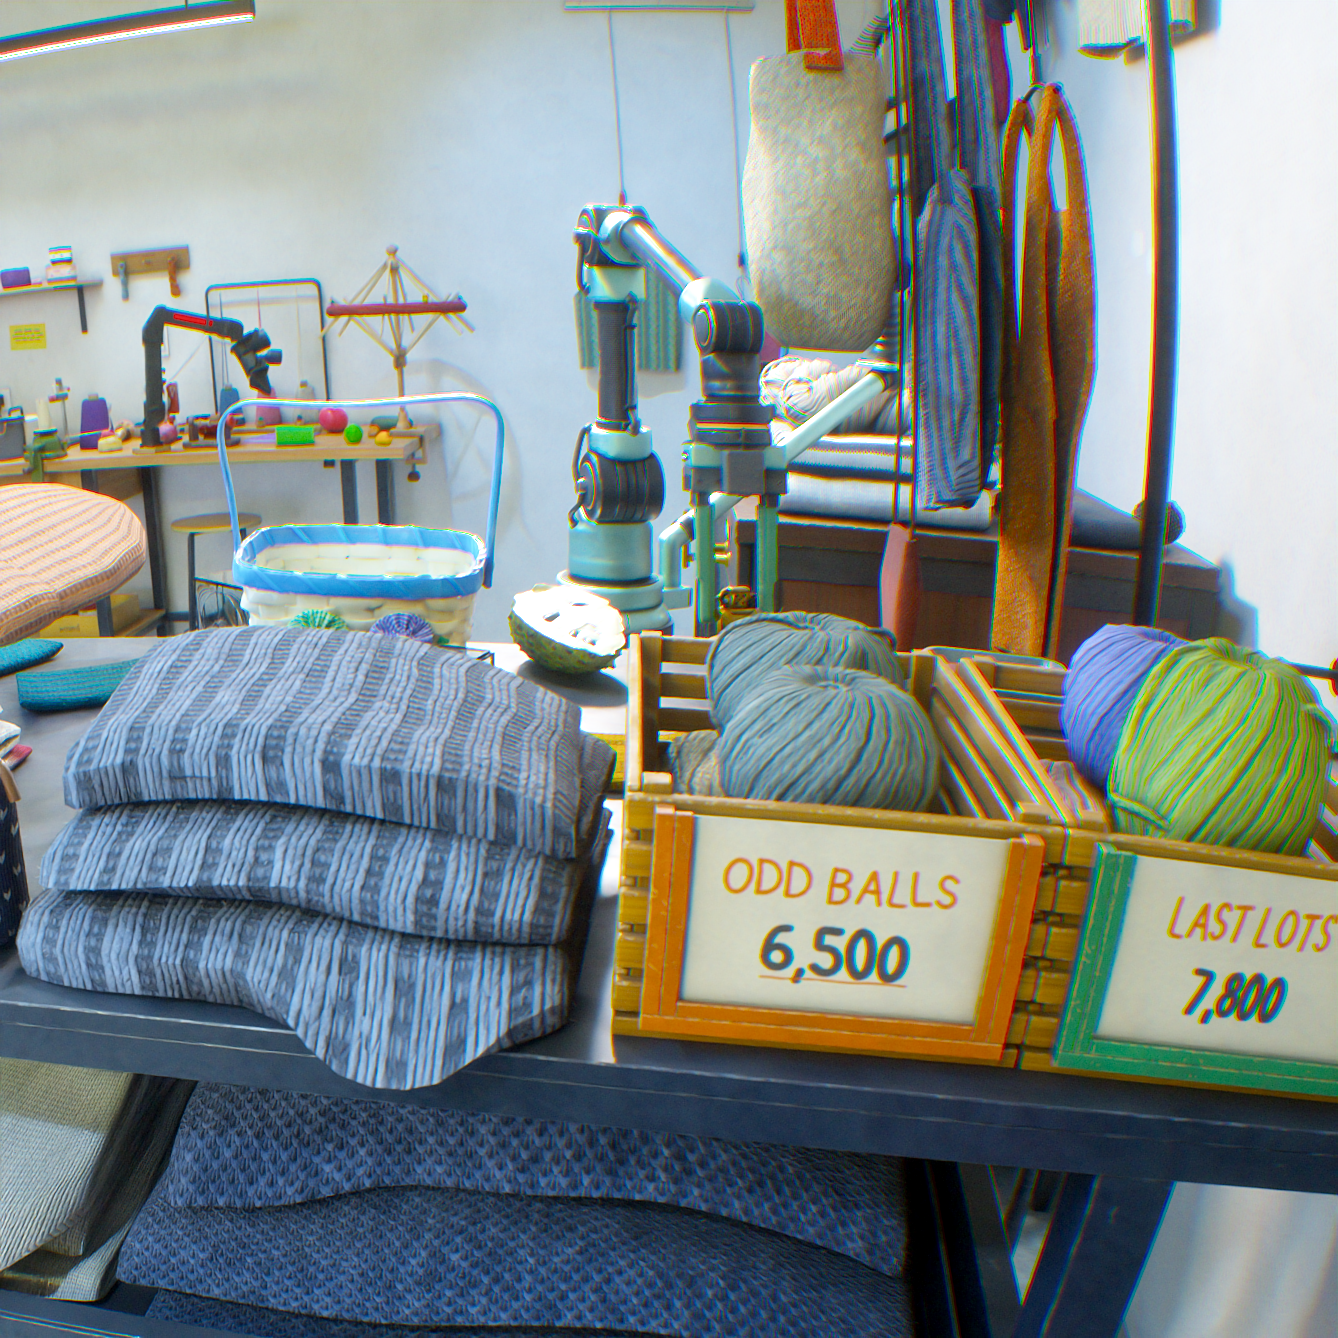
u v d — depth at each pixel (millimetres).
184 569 4913
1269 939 424
